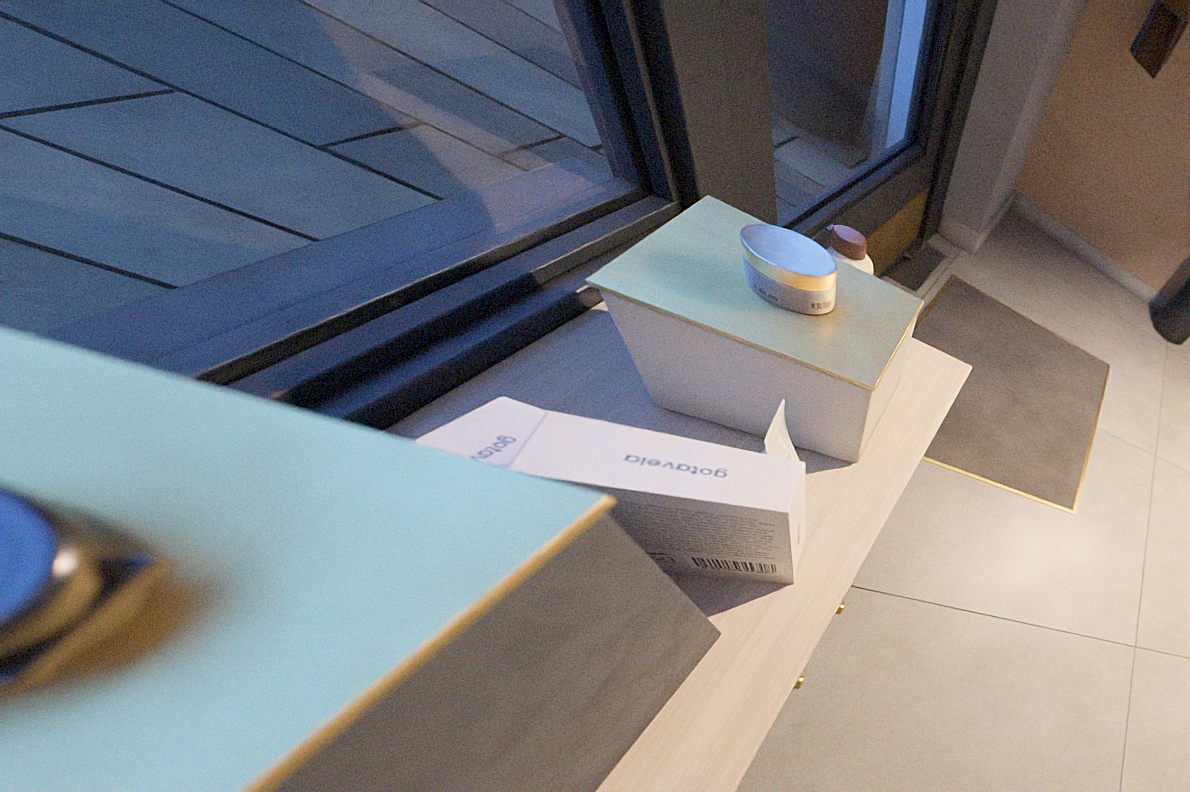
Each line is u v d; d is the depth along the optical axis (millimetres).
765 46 475
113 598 88
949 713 836
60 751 83
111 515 96
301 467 112
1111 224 1793
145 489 99
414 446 124
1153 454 1584
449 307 330
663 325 320
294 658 100
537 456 215
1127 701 1069
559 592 149
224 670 95
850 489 476
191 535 100
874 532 470
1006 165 1313
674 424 410
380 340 303
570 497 138
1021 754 877
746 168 536
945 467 1066
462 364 337
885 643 827
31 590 80
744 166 531
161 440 103
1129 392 1674
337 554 110
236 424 110
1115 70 1383
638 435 241
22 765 81
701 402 397
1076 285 1802
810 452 469
